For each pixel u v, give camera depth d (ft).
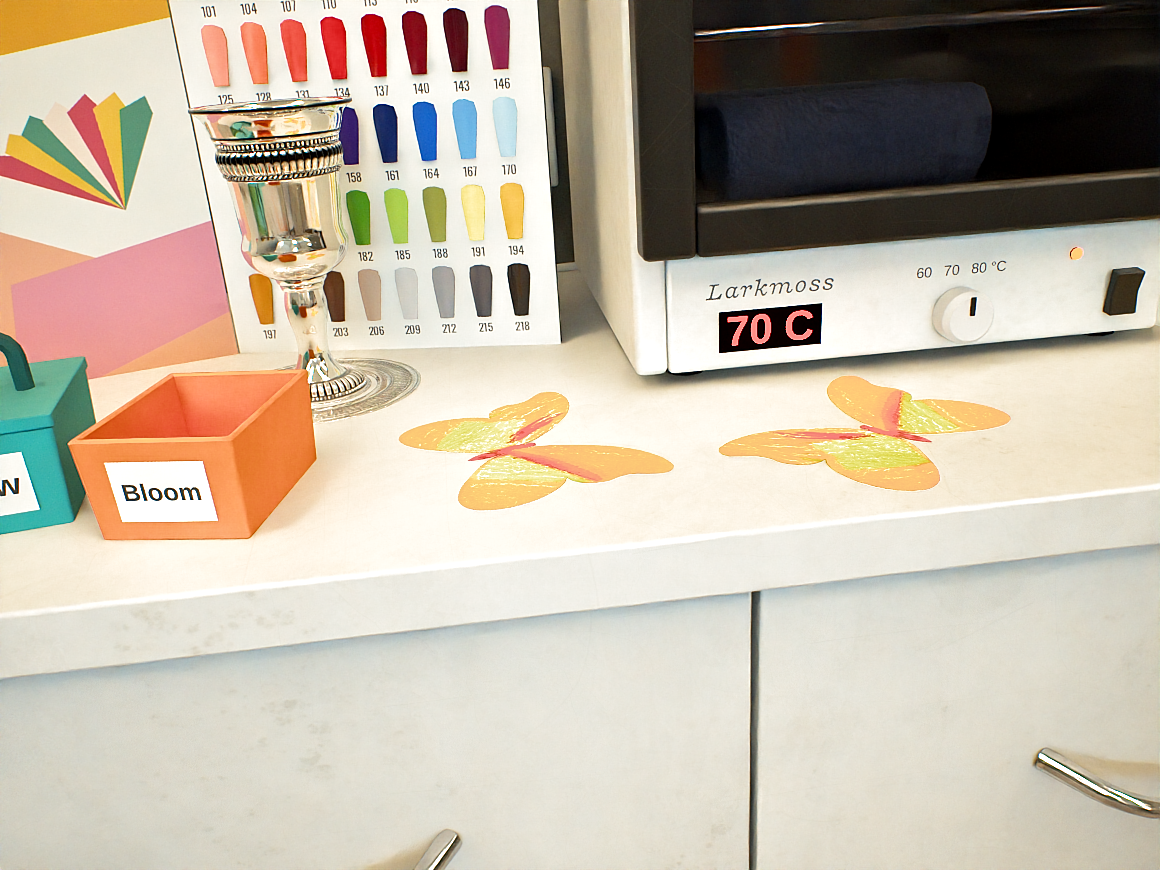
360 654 1.124
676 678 1.191
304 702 1.139
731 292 1.470
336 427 1.458
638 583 1.087
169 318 1.784
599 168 1.682
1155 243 1.524
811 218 1.375
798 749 1.256
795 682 1.215
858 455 1.246
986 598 1.202
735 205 1.360
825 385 1.501
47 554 1.128
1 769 1.123
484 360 1.725
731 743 1.239
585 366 1.659
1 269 1.646
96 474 1.112
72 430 1.248
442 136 1.668
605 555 1.069
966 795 1.322
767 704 1.223
